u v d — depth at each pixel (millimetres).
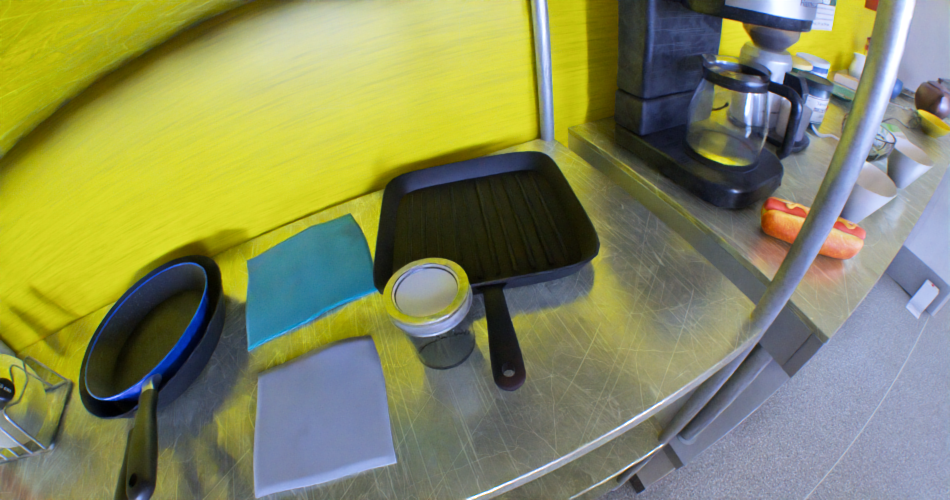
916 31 615
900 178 366
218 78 402
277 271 481
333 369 349
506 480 252
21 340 456
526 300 380
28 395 310
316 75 455
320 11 402
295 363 361
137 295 446
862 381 857
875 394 800
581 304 363
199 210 503
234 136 460
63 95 213
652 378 289
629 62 466
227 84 412
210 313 416
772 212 349
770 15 257
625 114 527
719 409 516
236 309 442
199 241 533
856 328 1010
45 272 422
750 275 359
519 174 546
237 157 480
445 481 259
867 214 327
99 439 304
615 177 572
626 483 913
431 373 335
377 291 425
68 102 303
